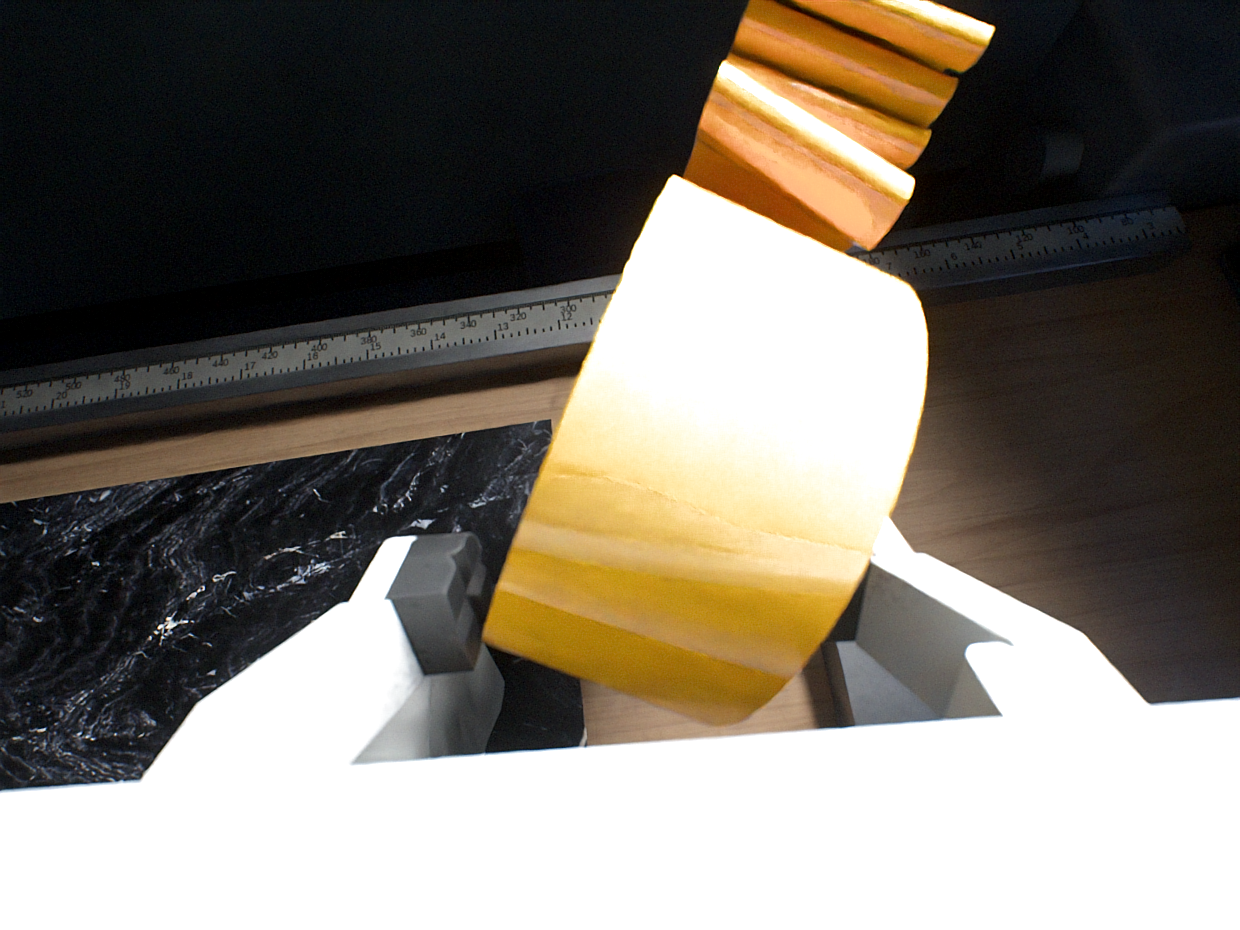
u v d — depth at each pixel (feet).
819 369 0.213
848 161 0.308
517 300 0.712
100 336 4.249
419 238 3.859
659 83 2.984
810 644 0.220
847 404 0.211
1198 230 0.744
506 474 0.703
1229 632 0.615
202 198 3.278
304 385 0.697
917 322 0.240
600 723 0.625
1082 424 0.684
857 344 0.221
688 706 0.262
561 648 0.247
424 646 0.283
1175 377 0.694
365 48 2.597
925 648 0.244
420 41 2.602
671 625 0.223
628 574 0.214
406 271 4.118
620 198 3.576
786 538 0.207
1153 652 0.614
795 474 0.205
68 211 3.232
